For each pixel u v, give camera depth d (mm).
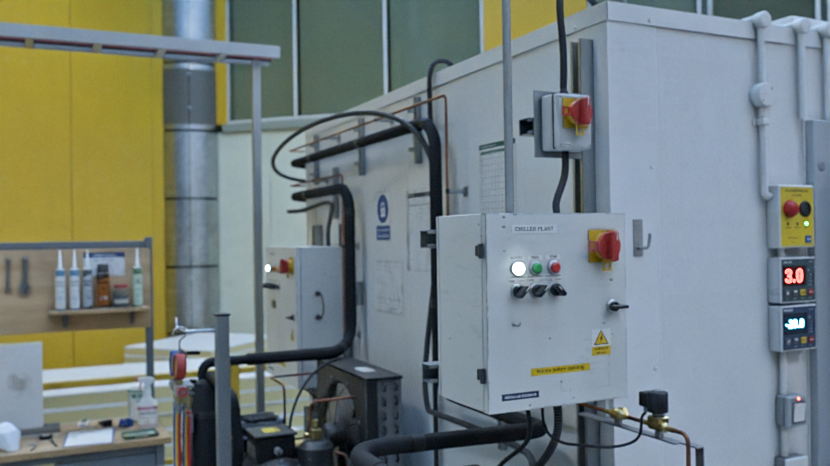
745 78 2143
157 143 8691
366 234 3372
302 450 2682
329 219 3507
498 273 1604
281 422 2894
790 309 2142
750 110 2150
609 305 1701
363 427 2776
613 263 1729
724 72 2110
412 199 2955
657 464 1989
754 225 2149
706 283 2071
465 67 2575
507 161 1785
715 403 2079
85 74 7678
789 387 2199
